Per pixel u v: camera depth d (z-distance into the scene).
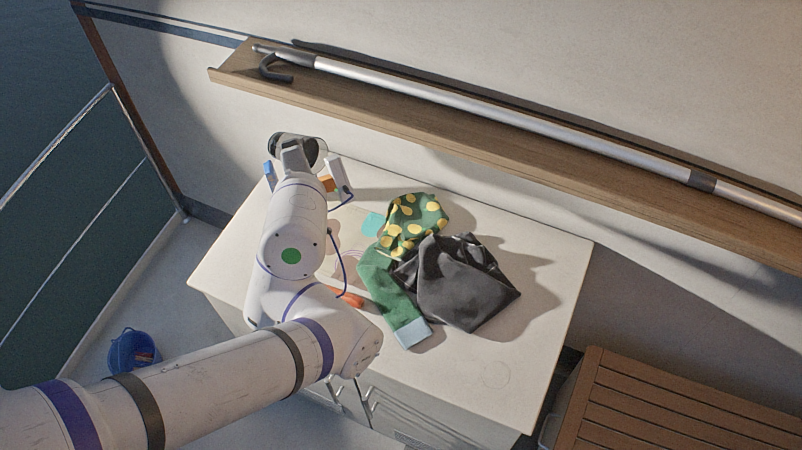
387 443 1.687
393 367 1.074
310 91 1.064
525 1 0.834
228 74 1.074
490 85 1.008
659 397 1.319
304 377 0.724
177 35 1.291
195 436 0.566
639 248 1.174
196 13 1.196
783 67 0.699
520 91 0.987
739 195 0.857
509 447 1.169
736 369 1.366
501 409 1.016
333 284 1.184
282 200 0.855
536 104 0.994
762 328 1.182
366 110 1.027
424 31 0.973
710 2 0.687
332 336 0.786
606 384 1.350
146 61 1.447
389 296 1.139
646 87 0.854
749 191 0.861
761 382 1.358
